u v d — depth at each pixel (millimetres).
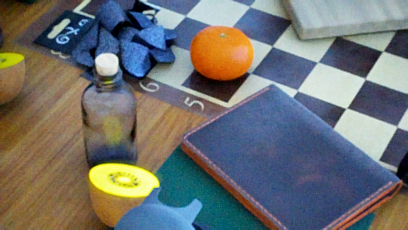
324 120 708
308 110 694
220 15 808
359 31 789
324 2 801
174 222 502
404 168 652
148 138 685
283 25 800
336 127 702
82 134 686
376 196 629
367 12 792
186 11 810
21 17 795
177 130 693
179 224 502
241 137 671
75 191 642
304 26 773
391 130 702
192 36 783
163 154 673
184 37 781
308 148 663
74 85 728
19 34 776
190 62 756
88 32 748
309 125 680
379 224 629
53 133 686
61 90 723
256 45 777
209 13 809
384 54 774
